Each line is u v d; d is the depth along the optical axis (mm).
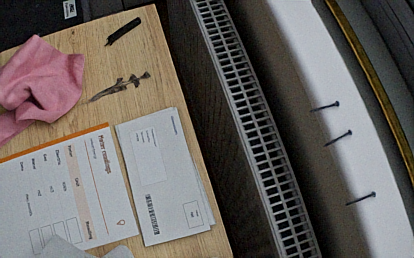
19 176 622
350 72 447
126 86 674
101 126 650
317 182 590
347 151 413
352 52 457
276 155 632
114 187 615
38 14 951
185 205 598
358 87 440
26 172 624
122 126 644
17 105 627
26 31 932
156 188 608
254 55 740
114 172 623
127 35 714
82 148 638
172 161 622
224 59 680
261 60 705
